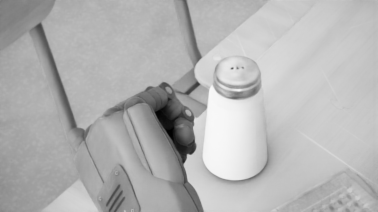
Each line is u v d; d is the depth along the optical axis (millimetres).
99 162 637
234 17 2239
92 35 2203
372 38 1000
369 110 926
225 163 849
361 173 870
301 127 912
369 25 1015
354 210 817
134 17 2246
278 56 983
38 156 1941
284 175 870
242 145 834
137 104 629
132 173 615
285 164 879
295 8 1520
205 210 843
